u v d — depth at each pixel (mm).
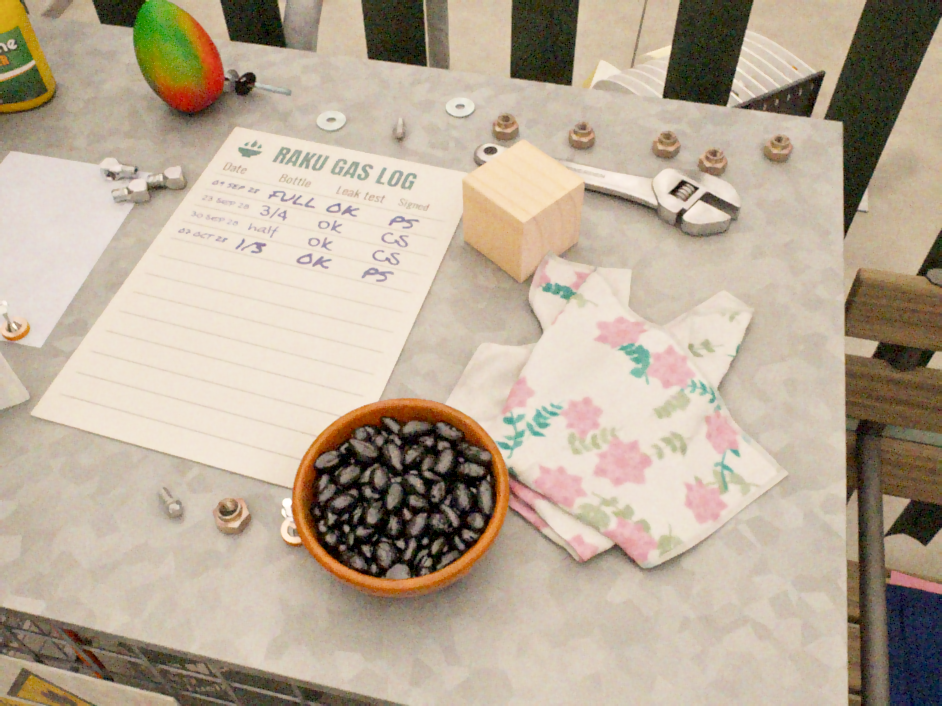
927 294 812
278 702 1240
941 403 887
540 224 625
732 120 762
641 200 695
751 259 667
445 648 498
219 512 535
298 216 698
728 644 497
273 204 707
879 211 1999
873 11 824
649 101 778
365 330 630
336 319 636
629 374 579
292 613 511
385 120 769
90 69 818
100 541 539
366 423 545
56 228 697
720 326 620
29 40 749
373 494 512
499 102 781
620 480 542
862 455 929
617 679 487
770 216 693
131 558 533
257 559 531
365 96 788
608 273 656
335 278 659
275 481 560
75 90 800
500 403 592
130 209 708
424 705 480
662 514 532
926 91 2246
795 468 562
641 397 571
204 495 557
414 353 620
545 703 480
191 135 761
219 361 616
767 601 511
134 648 569
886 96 888
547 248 653
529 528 540
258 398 597
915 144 2129
